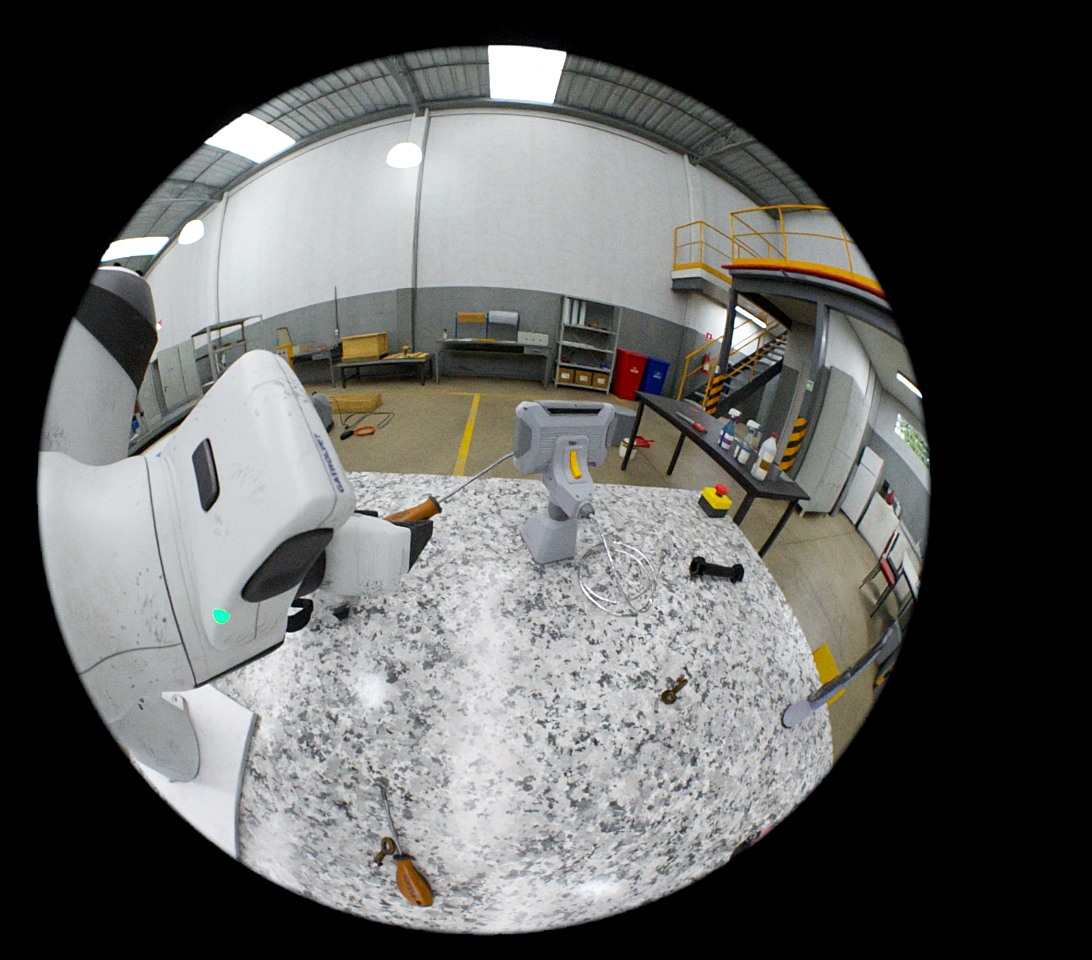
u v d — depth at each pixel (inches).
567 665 12.12
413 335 189.62
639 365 170.47
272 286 152.06
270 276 145.53
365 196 114.30
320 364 201.48
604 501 24.31
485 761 7.99
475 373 198.19
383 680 10.99
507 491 25.00
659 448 114.60
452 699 10.57
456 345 194.62
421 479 26.04
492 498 24.03
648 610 13.79
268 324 173.64
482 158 97.04
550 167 98.87
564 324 164.67
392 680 11.07
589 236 134.92
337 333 184.80
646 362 174.02
